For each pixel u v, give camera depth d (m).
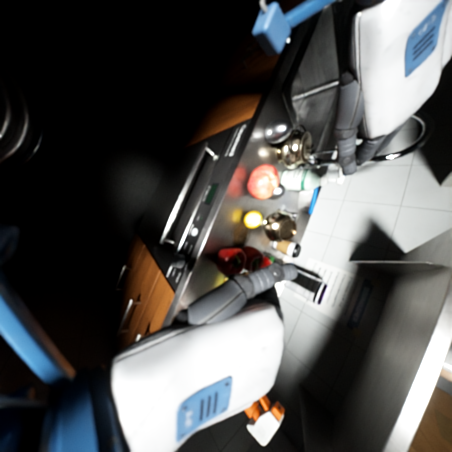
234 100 0.530
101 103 0.717
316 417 0.411
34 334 0.056
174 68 0.897
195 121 0.805
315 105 0.759
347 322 0.502
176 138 1.036
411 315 0.266
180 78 0.939
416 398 0.179
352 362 0.457
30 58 0.516
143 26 0.727
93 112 0.707
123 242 0.977
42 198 0.663
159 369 0.073
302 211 0.748
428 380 0.178
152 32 0.762
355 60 0.123
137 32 0.720
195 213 0.445
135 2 0.671
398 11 0.088
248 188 0.371
